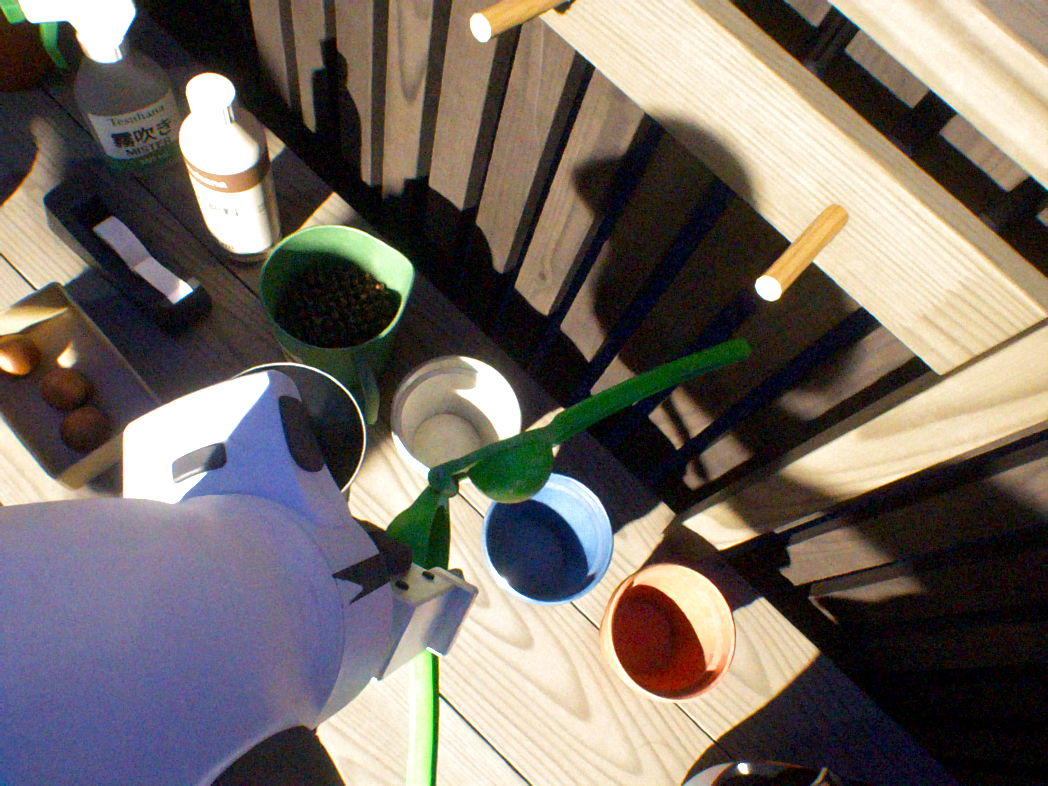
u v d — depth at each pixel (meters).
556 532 0.732
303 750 0.205
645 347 0.699
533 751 0.674
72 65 0.792
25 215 0.730
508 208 0.695
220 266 0.756
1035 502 0.507
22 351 0.658
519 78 0.568
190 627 0.176
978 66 0.163
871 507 0.660
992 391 0.373
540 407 0.781
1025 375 0.354
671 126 0.408
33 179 0.743
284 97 0.851
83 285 0.721
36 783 0.135
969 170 0.389
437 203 0.776
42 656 0.142
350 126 0.791
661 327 0.661
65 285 0.717
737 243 0.533
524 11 0.359
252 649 0.196
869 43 0.380
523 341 0.854
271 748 0.196
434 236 0.829
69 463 0.665
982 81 0.165
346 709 0.652
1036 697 0.651
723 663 0.644
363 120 0.765
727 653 0.646
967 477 0.549
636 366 0.731
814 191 0.375
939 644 0.699
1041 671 0.642
